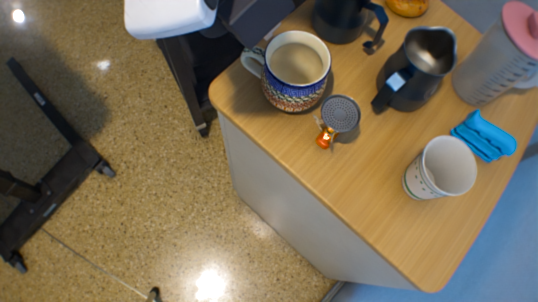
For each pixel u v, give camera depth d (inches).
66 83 53.15
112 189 48.47
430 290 17.57
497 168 19.77
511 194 21.05
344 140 19.86
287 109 18.79
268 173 25.43
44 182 44.98
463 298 17.84
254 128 19.85
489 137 17.75
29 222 43.51
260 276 45.91
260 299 45.03
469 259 20.48
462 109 20.83
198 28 8.67
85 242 46.10
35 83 53.02
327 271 40.56
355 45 21.81
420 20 22.76
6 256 41.90
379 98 18.20
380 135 20.04
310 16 22.34
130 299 44.23
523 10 15.29
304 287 45.69
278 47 17.93
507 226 18.88
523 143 20.38
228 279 45.63
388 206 18.84
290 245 47.25
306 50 18.90
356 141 19.87
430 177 19.25
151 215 47.66
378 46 21.88
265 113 20.15
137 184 48.84
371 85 20.99
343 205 18.76
